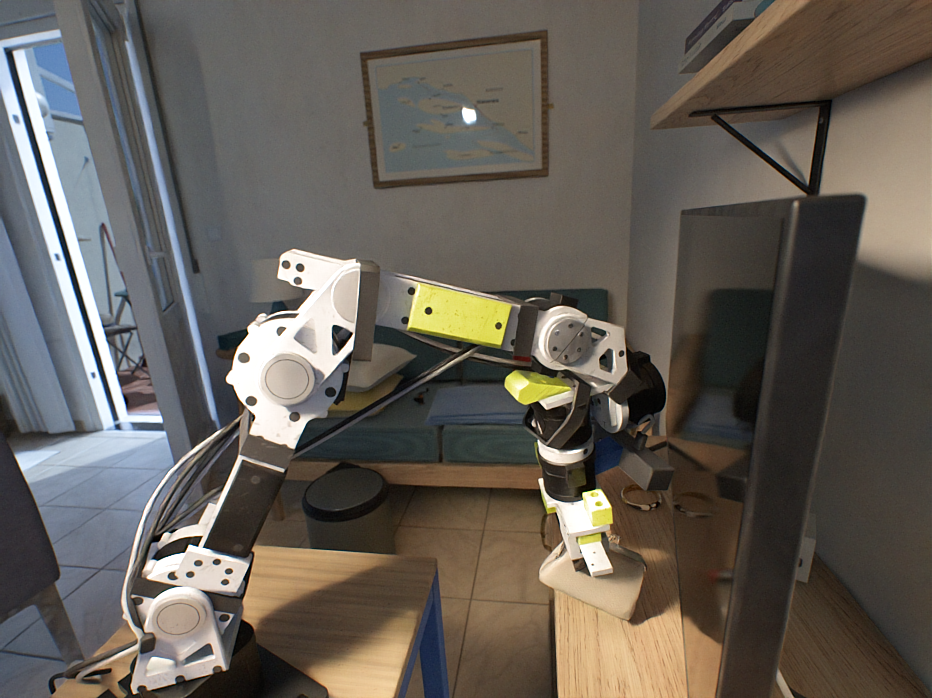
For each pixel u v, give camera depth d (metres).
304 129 2.097
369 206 2.156
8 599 1.042
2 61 2.282
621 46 1.821
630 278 2.021
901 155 0.495
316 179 2.156
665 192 1.436
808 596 0.574
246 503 0.373
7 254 2.429
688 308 0.610
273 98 2.077
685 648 0.440
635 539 0.698
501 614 1.333
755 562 0.248
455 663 1.189
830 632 0.524
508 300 0.423
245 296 2.386
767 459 0.231
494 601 1.385
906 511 0.492
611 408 0.455
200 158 2.209
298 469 1.725
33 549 1.084
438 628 0.651
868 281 0.547
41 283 2.552
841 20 0.346
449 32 1.897
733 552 0.267
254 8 1.980
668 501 0.785
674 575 0.622
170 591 0.376
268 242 2.282
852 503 0.578
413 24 1.908
